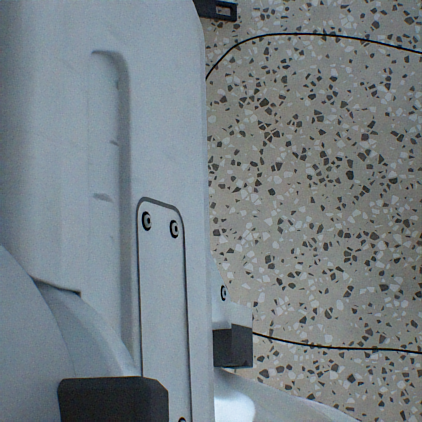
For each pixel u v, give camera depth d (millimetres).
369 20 526
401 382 488
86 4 191
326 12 528
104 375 166
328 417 284
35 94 174
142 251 201
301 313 496
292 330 495
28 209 169
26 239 168
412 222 504
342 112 517
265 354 493
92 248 189
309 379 490
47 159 174
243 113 518
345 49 523
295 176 510
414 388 488
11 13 175
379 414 486
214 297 252
